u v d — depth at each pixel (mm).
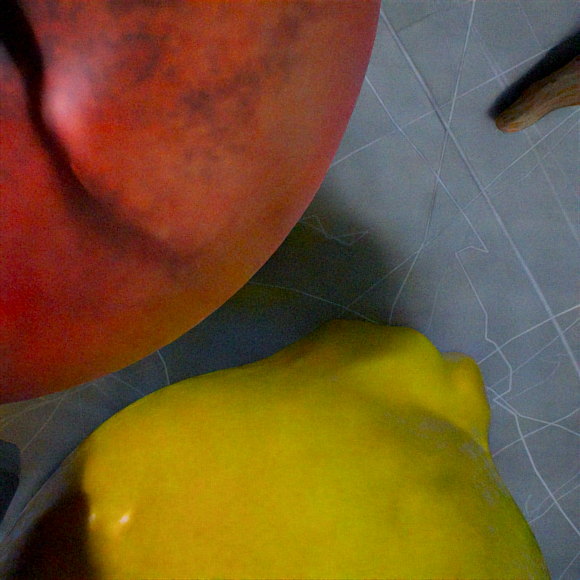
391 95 149
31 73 86
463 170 155
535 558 135
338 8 90
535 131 155
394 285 161
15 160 86
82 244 88
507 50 149
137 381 159
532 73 151
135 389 159
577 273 166
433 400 141
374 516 123
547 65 151
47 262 88
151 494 125
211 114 87
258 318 159
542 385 173
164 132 86
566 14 149
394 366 141
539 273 164
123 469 129
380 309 162
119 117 86
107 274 90
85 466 133
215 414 131
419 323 164
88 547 124
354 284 159
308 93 91
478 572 125
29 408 157
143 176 87
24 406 157
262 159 91
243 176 90
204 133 87
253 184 91
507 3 147
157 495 125
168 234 90
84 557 123
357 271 158
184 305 96
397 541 122
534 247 162
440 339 166
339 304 160
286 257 155
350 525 122
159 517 123
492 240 161
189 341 158
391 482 126
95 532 125
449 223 158
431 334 165
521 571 130
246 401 133
